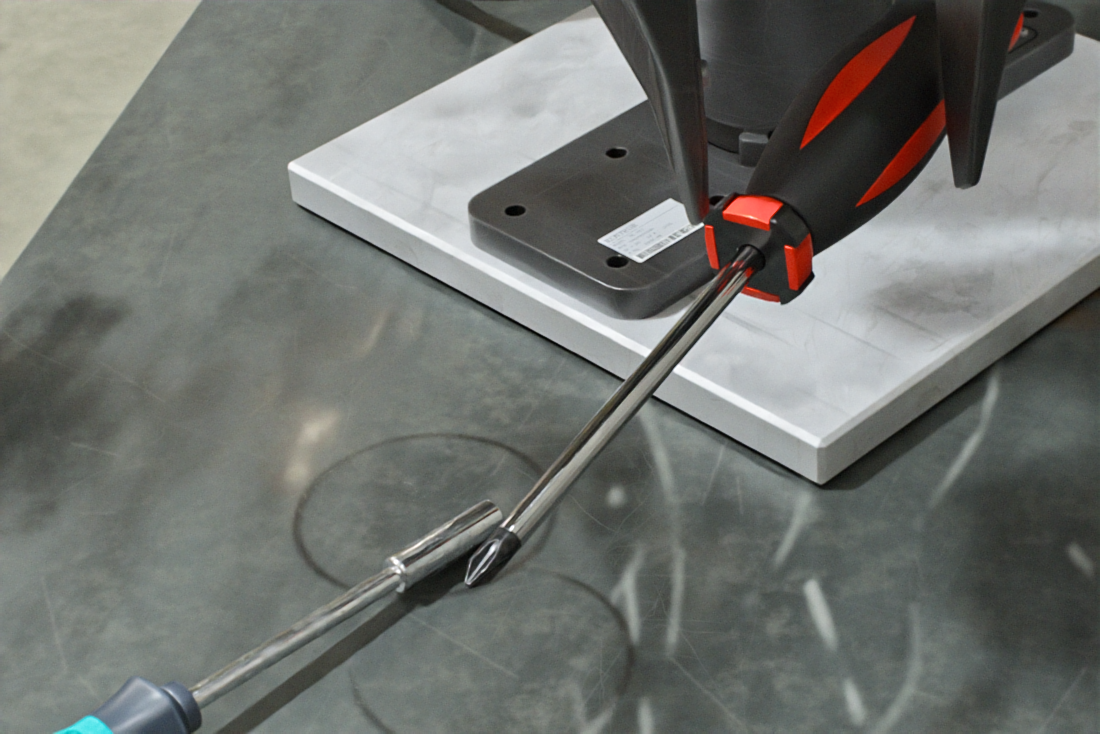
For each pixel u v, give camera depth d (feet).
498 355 2.290
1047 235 2.294
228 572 2.069
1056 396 2.181
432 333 2.325
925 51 1.839
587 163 2.389
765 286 1.764
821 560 2.028
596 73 2.595
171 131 2.662
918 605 1.976
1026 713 1.870
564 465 1.607
